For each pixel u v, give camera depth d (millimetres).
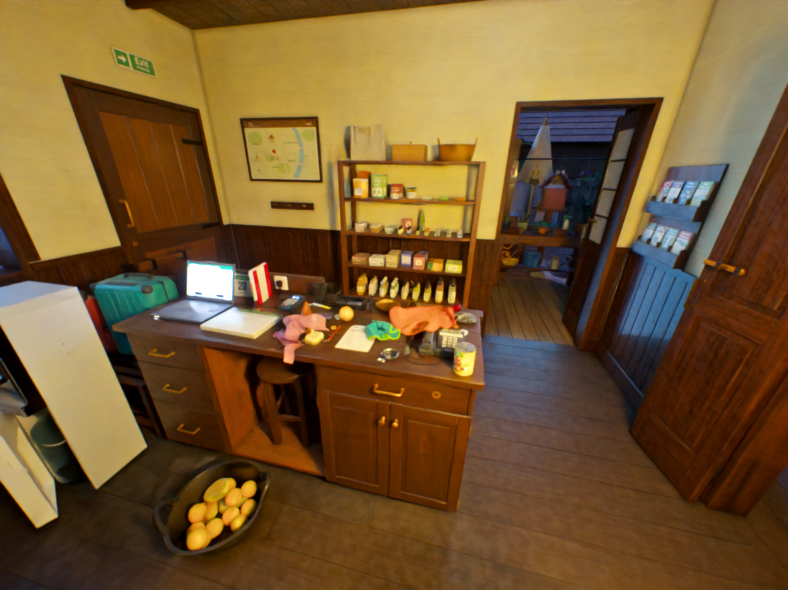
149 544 1315
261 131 2757
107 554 1278
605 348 2643
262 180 2931
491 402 2181
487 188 2511
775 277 1196
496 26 2099
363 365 1151
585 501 1523
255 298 1639
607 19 1957
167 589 1175
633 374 2211
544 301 3989
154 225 2442
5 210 1629
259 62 2544
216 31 2528
